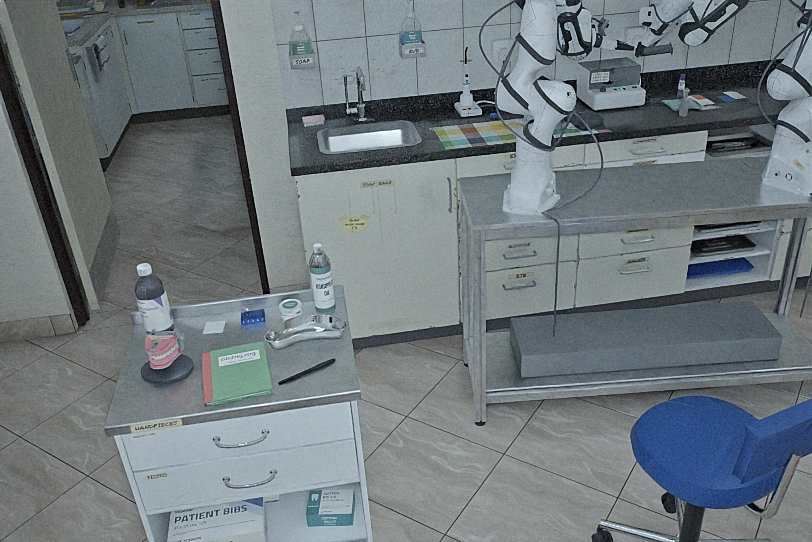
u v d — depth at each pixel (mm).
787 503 2343
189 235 4264
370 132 3053
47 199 3207
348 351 1807
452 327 3224
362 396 2918
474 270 2404
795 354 2756
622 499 2395
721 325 2768
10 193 3088
